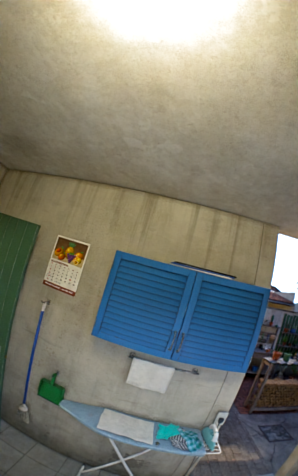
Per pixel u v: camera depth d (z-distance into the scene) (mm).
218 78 508
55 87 707
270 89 462
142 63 533
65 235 1584
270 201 1114
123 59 529
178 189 1390
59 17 365
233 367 990
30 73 624
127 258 1237
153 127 858
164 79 581
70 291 1466
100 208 1605
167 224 1509
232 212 1458
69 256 1535
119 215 1570
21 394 1273
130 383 1174
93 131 996
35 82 680
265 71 409
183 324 1101
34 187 1747
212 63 460
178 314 1120
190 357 1047
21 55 521
